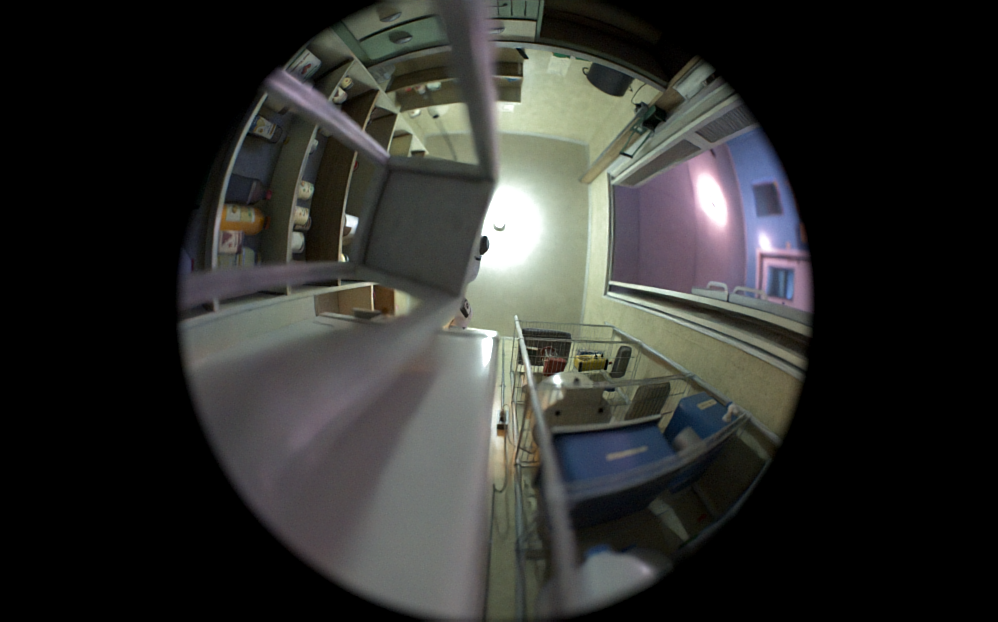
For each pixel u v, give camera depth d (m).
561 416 0.621
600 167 1.456
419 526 0.088
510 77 0.821
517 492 0.491
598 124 1.367
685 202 1.783
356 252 0.505
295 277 0.293
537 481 0.483
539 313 2.156
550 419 0.624
